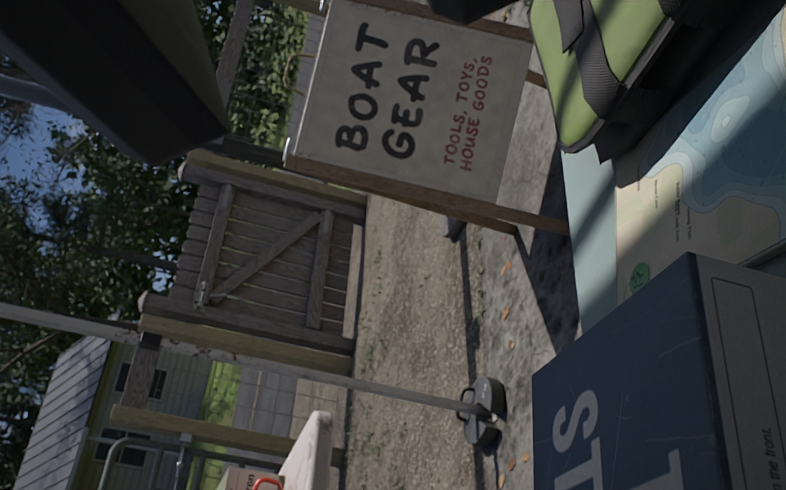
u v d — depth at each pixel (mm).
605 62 442
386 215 4983
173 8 64
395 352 3975
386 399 3927
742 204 362
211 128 63
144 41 52
